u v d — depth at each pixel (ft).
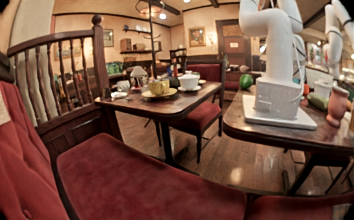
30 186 0.294
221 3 7.644
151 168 1.392
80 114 2.020
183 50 15.660
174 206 0.907
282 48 0.621
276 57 0.690
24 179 0.267
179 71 17.245
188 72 1.738
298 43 0.692
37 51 0.998
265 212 0.647
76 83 1.880
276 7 5.498
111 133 2.771
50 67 1.337
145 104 1.405
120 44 9.933
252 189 1.918
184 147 3.688
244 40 8.260
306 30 6.007
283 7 0.626
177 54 15.767
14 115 0.496
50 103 1.654
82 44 1.772
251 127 0.735
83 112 2.073
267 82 0.728
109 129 2.709
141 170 1.365
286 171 2.032
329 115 0.529
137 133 4.943
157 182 1.187
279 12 0.497
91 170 1.305
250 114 0.820
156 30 13.353
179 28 14.692
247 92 1.622
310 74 1.745
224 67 3.393
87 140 2.035
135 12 9.017
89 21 6.662
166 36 15.124
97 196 0.942
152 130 5.106
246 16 0.806
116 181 1.187
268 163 2.628
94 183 1.111
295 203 0.552
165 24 14.039
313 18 3.299
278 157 2.704
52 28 2.307
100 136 2.156
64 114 1.729
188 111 1.262
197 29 10.028
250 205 0.892
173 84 2.038
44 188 0.484
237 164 2.893
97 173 1.273
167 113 1.107
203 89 1.931
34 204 0.216
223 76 3.460
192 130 2.864
